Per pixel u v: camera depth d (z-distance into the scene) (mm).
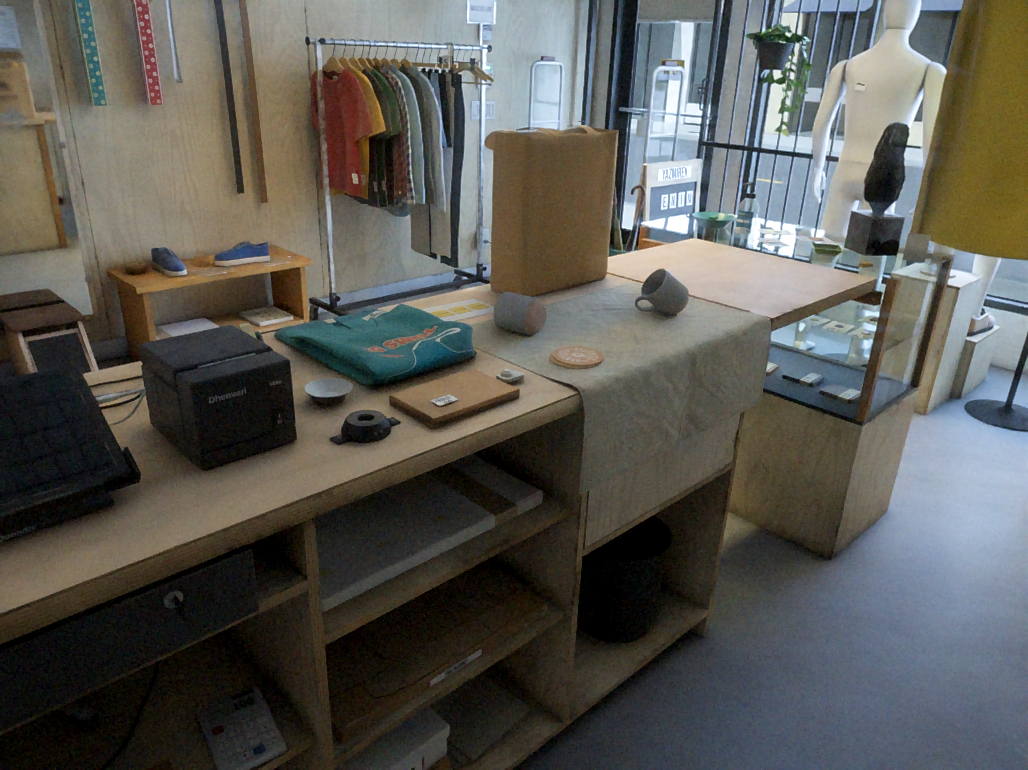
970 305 3563
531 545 1673
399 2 4429
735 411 1786
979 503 2893
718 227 2693
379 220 4792
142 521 955
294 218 4391
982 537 2683
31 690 844
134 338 3819
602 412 1411
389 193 4226
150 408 1166
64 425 981
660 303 1753
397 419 1243
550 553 1632
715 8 4708
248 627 1340
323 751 1227
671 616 2099
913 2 3487
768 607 2299
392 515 1446
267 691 1312
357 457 1123
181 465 1085
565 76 5505
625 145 5789
